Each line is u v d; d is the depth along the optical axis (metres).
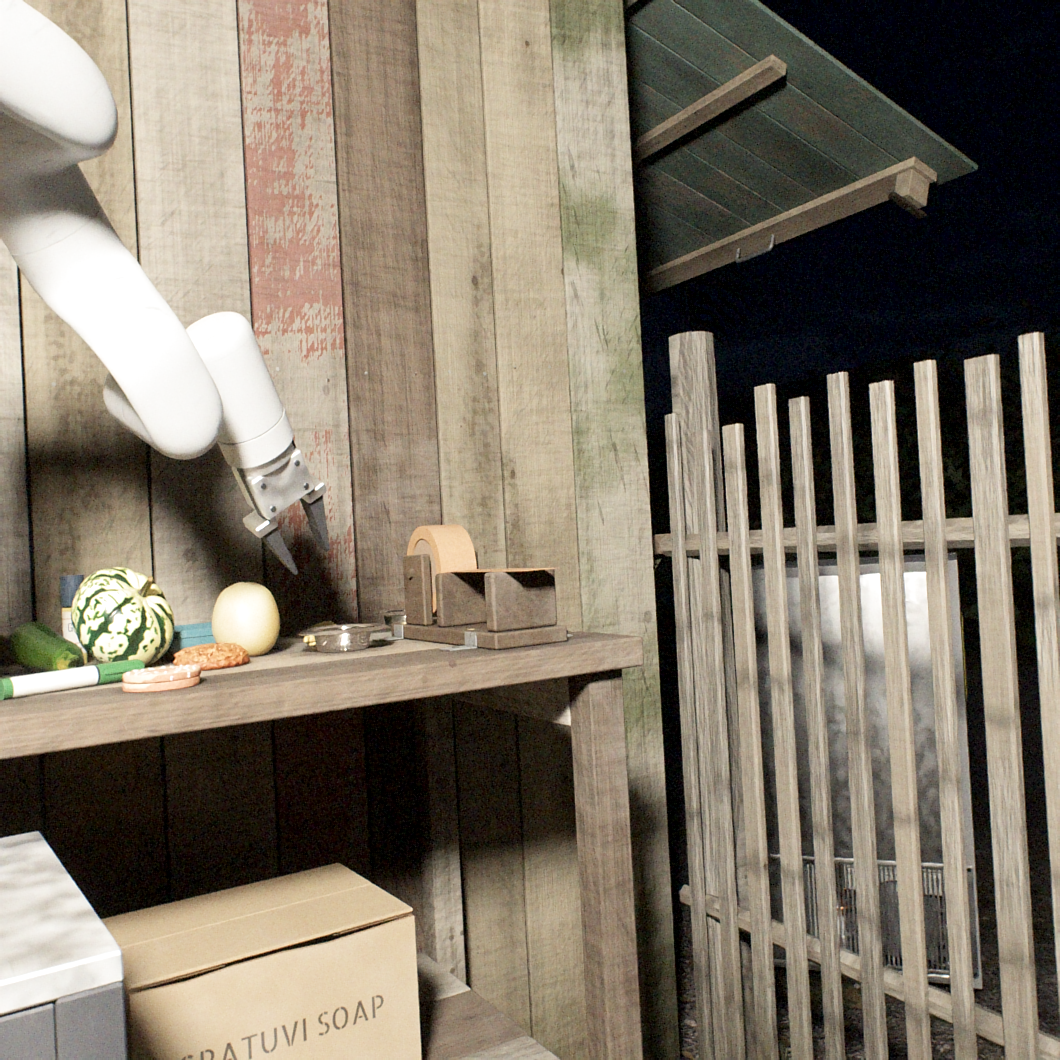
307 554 1.549
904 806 1.427
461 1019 1.344
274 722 1.514
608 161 1.870
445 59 1.704
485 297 1.725
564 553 1.785
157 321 0.894
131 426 0.962
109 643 1.125
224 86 1.513
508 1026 1.316
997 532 1.286
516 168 1.766
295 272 1.557
